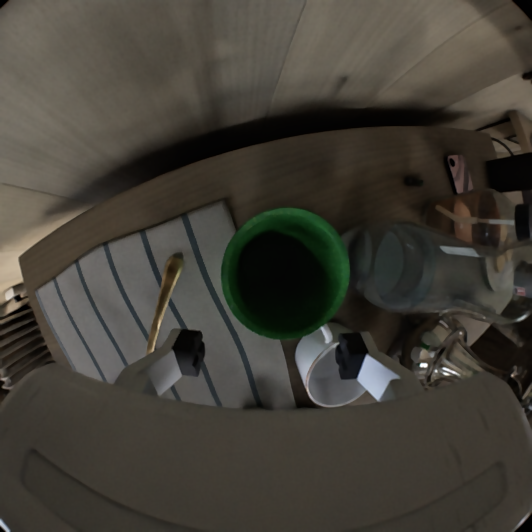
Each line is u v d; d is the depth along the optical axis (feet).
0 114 0.167
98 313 0.731
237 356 0.817
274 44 0.422
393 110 1.012
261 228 0.526
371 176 0.806
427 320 0.740
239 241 0.442
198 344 0.331
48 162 0.498
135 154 0.812
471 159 0.881
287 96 0.749
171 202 0.728
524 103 0.449
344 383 0.785
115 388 0.189
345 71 0.598
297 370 0.860
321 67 0.567
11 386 1.460
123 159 0.801
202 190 0.737
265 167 0.754
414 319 0.915
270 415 0.178
